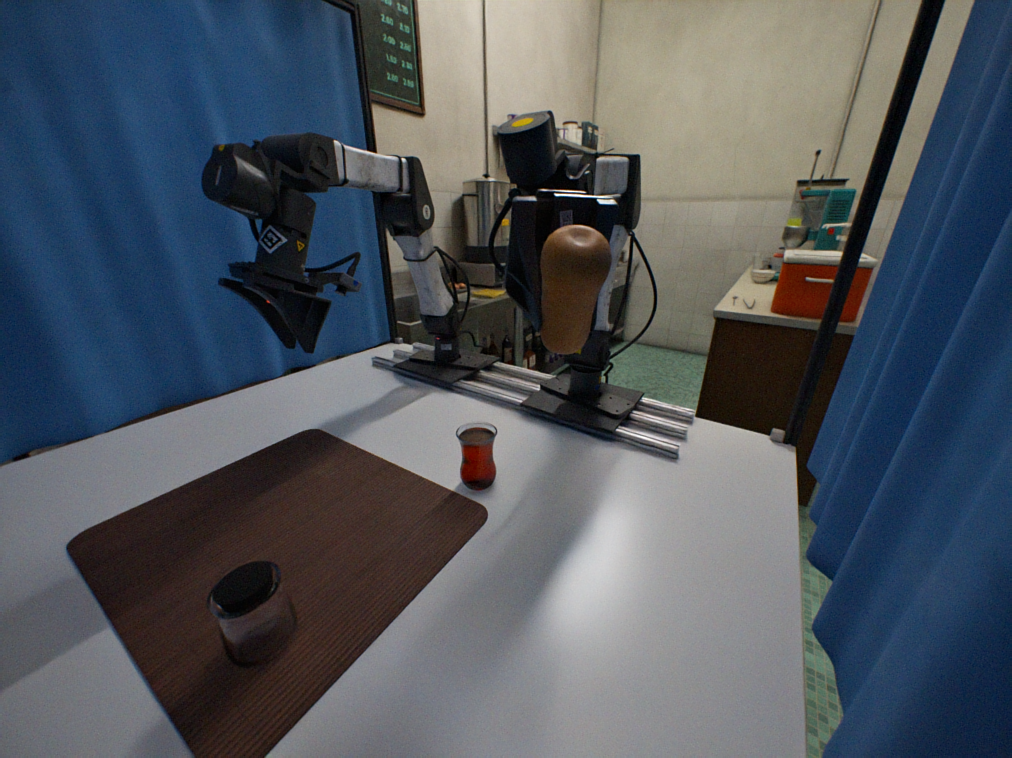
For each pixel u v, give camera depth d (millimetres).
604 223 368
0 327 589
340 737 295
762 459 640
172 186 726
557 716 308
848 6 2556
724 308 1648
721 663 346
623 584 421
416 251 771
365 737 295
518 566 442
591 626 377
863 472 382
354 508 525
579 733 298
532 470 610
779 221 3127
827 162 2860
